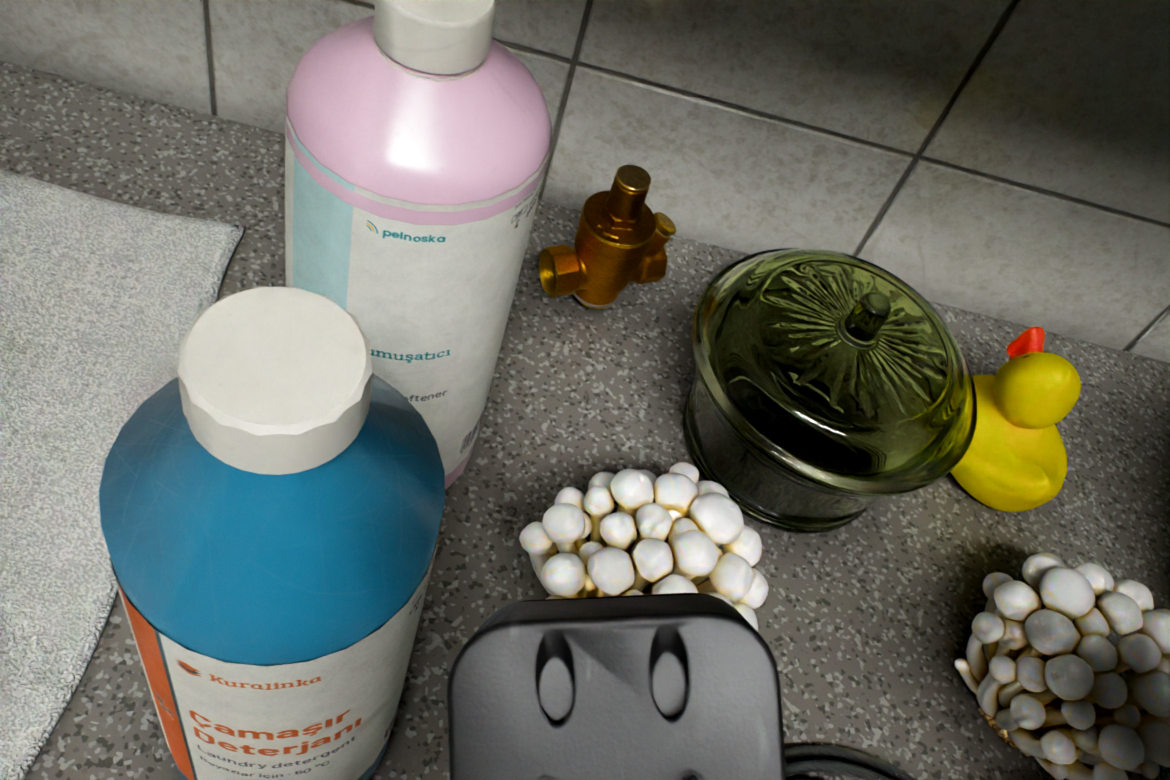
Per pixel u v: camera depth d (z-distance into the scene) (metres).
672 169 0.594
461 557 0.459
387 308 0.347
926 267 0.631
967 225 0.601
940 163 0.571
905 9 0.500
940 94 0.534
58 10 0.558
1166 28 0.492
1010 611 0.434
